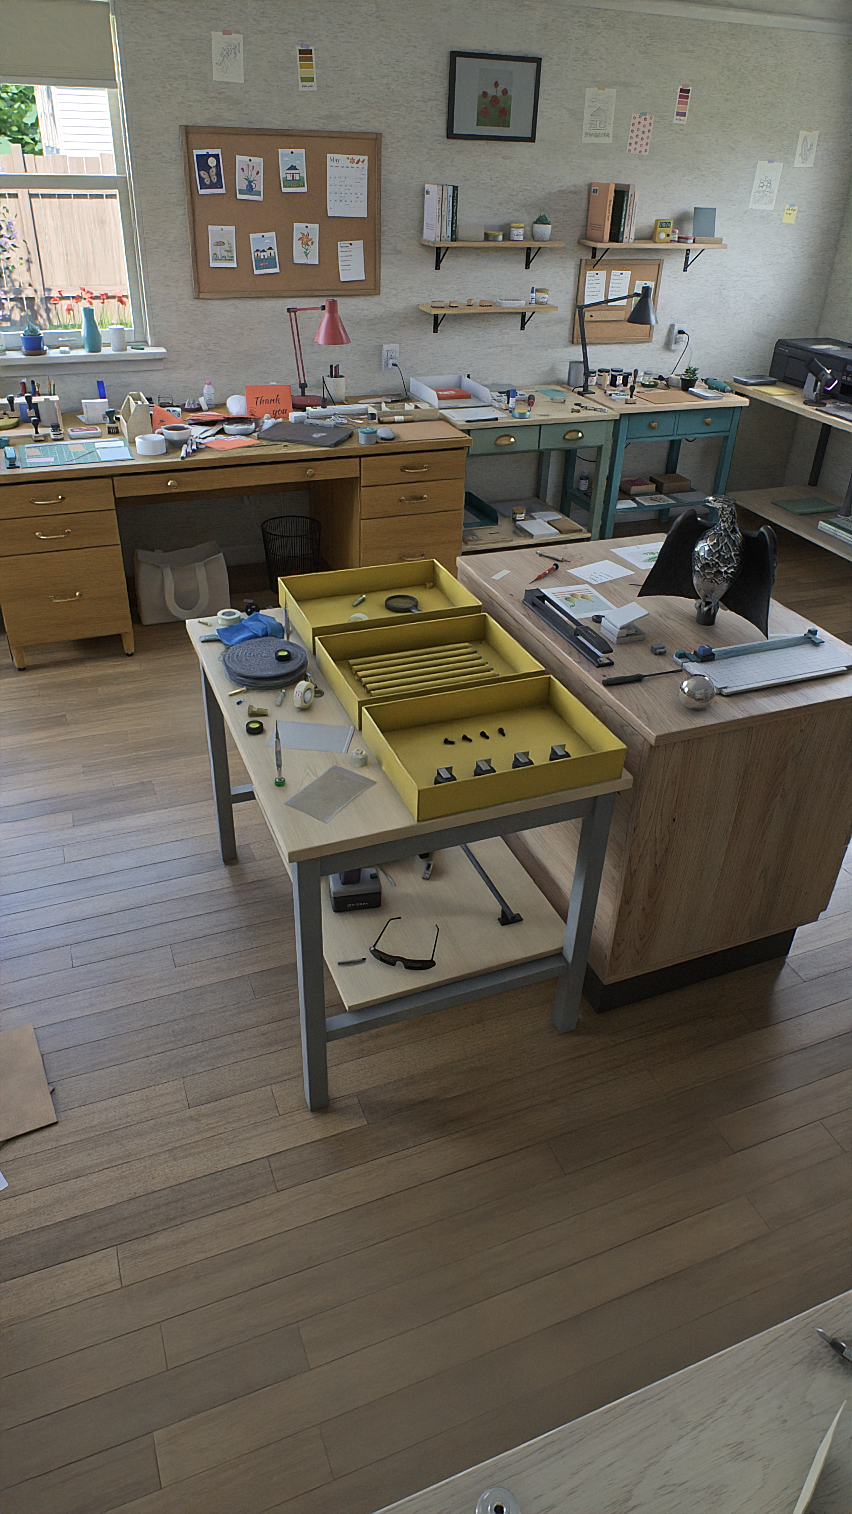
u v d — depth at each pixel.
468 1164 1.927
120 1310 1.660
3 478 3.179
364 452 3.609
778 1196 1.889
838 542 4.474
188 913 2.514
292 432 3.670
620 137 4.184
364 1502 1.436
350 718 1.978
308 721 1.965
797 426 5.344
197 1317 1.656
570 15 3.858
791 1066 2.161
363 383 4.318
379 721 1.914
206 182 3.671
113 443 3.508
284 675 2.078
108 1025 2.191
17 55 3.261
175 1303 1.674
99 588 3.502
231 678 2.081
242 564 4.533
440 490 3.820
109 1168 1.889
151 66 3.429
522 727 1.970
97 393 3.922
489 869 2.336
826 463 5.196
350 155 3.811
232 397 3.960
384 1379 1.583
